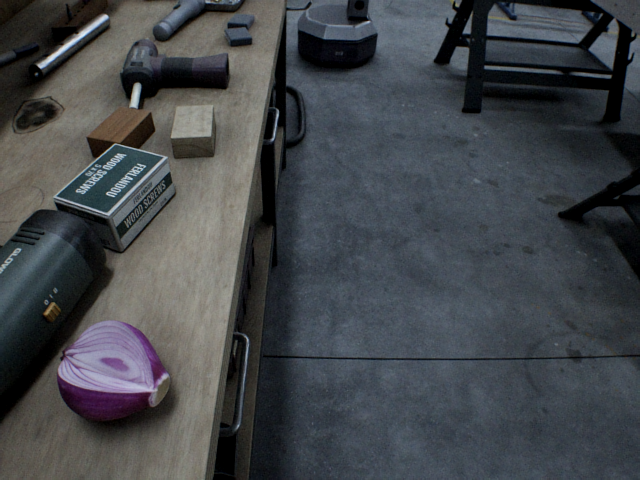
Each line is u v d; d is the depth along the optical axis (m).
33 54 0.745
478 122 2.394
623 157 2.258
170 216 0.473
